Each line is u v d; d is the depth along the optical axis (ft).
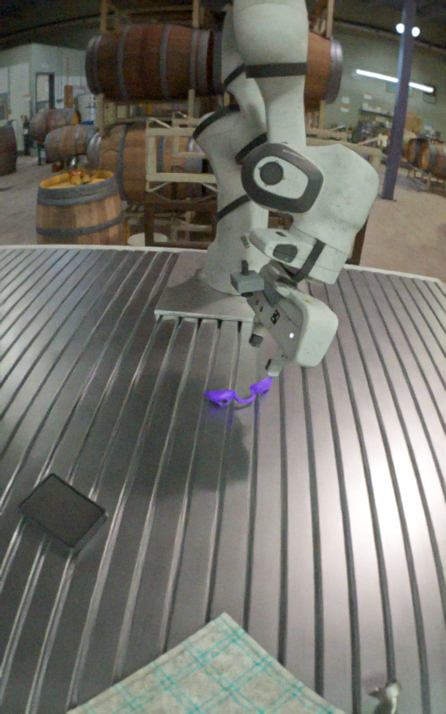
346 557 1.409
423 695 0.887
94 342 2.413
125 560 1.324
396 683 0.865
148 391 2.091
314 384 2.207
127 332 2.518
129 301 2.841
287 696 0.917
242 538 1.441
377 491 1.630
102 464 1.694
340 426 1.953
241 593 1.251
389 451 1.830
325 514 1.538
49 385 2.070
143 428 1.907
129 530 1.433
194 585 1.268
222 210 2.652
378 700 0.879
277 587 1.273
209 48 8.887
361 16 27.845
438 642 1.029
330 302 3.002
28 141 25.715
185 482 1.646
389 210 15.746
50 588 1.179
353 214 1.560
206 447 1.812
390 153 16.251
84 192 6.413
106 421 1.896
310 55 7.474
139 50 7.504
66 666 0.944
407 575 1.285
